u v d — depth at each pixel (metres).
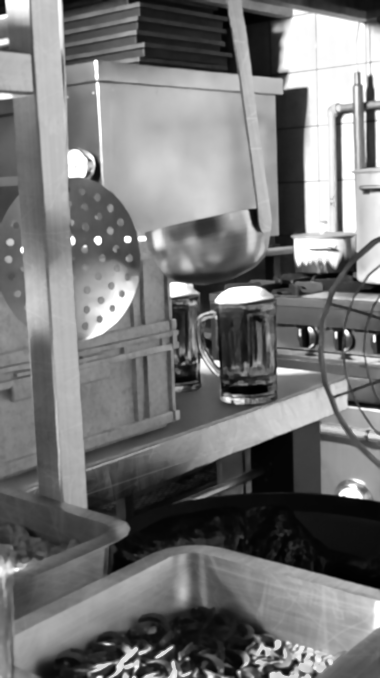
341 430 2.459
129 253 0.655
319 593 0.492
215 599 0.537
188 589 0.542
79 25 3.029
